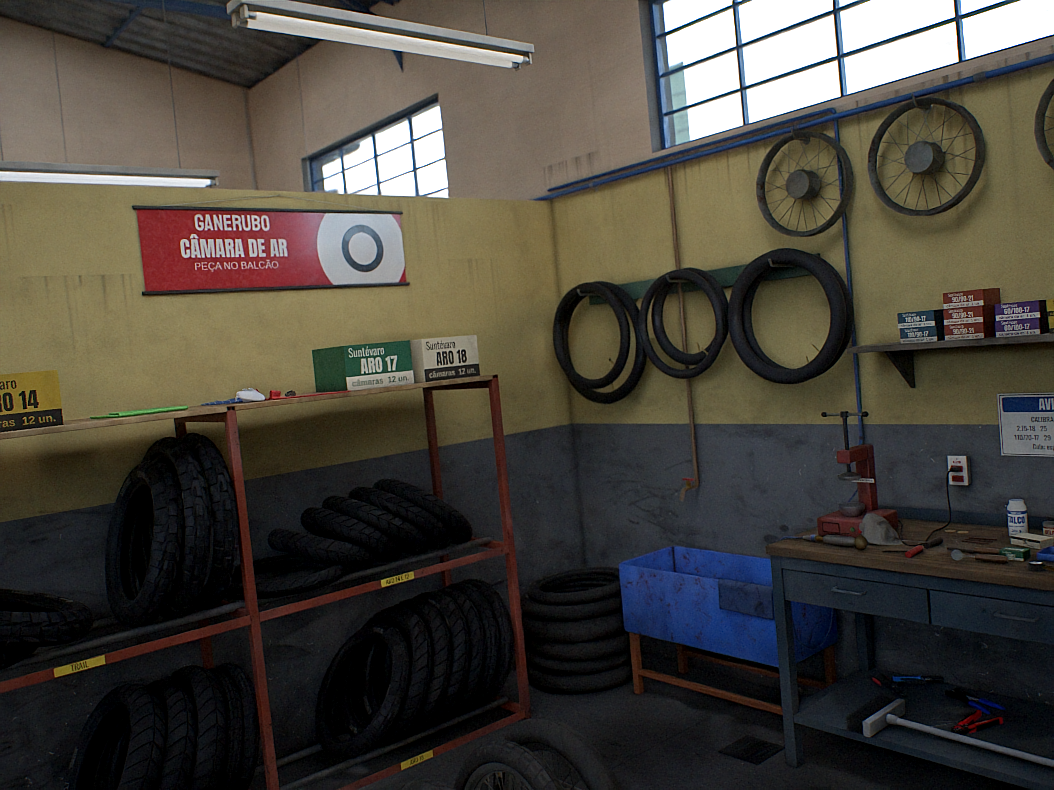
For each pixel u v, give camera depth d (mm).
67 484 3627
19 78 7039
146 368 3838
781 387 4268
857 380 3939
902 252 3754
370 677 4304
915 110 3649
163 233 3890
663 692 4546
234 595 3555
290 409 4253
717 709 4278
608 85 4895
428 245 4773
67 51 7268
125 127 7547
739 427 4474
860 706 3635
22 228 3545
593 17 4925
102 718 3500
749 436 4435
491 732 4266
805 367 3968
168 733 3282
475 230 4973
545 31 5218
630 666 4732
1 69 6958
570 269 5266
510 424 5095
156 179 4815
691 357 4532
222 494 3340
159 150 7723
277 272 4221
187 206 3966
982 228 3500
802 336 4154
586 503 5367
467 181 5911
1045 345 3370
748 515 4487
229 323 4075
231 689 3507
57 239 3626
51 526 3585
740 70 4354
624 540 5160
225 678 3555
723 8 4394
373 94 6648
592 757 2675
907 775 3484
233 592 3555
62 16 6958
